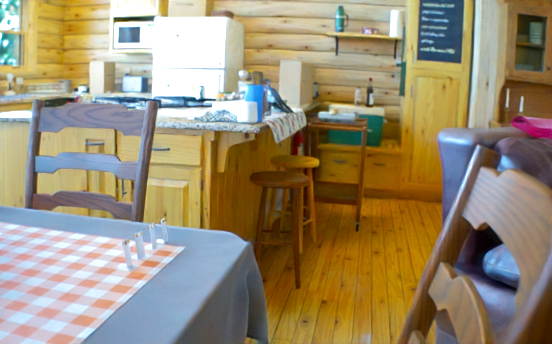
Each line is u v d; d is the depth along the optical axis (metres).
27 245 1.050
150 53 5.763
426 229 4.057
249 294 1.163
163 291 0.880
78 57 5.928
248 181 3.193
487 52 4.388
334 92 5.497
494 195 0.665
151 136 1.531
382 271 3.115
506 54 4.077
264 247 3.478
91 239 1.124
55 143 2.510
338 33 5.073
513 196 0.596
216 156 2.454
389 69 5.356
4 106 4.150
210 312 0.873
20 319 0.723
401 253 3.461
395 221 4.262
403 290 2.830
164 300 0.844
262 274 2.998
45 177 2.560
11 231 1.134
